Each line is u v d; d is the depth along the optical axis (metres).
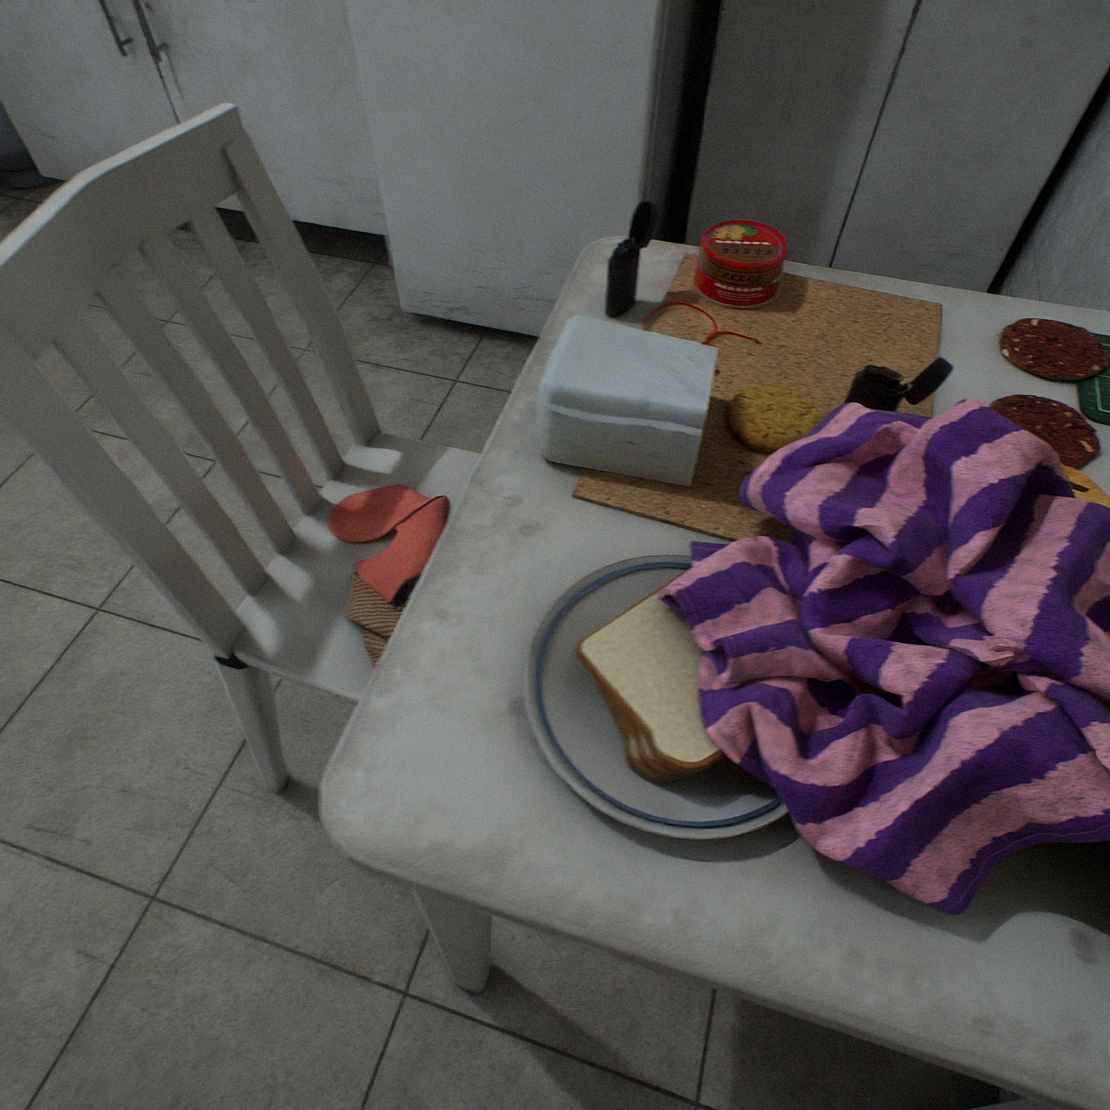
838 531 0.447
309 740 1.223
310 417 0.905
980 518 0.425
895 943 0.398
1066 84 1.358
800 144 1.563
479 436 1.646
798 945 0.398
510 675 0.497
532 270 1.647
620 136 1.369
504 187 1.516
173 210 0.687
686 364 0.578
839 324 0.717
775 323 0.718
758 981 0.388
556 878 0.419
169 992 1.006
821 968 0.391
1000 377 0.675
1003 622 0.391
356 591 0.841
